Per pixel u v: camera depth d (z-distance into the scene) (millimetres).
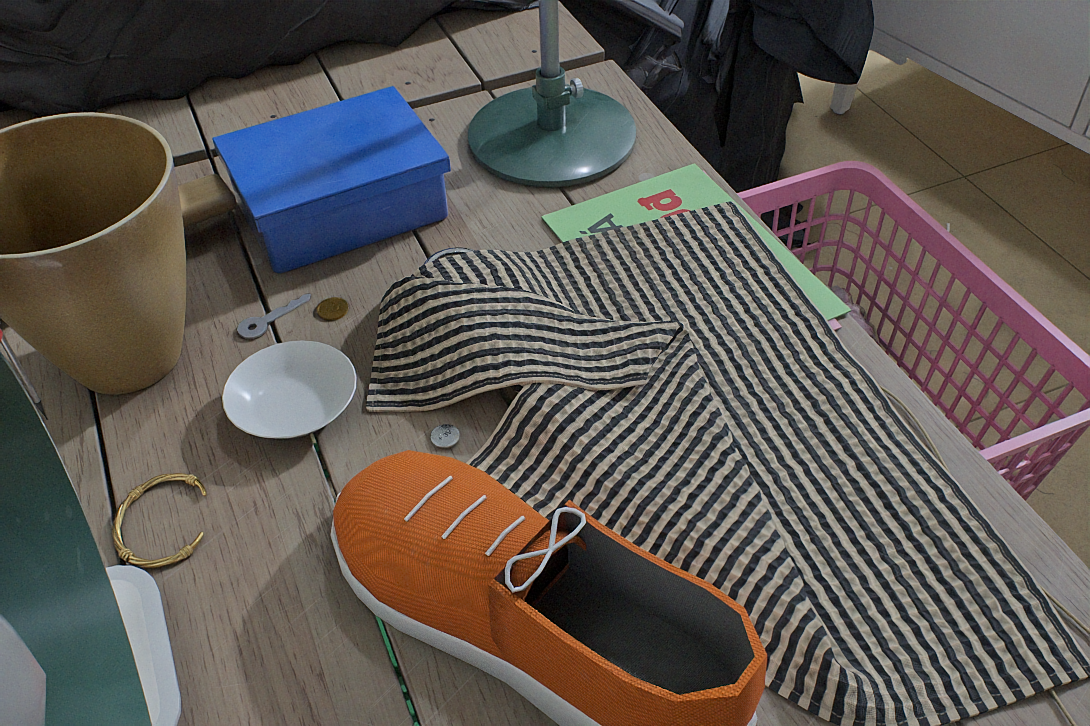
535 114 945
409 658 598
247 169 820
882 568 627
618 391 721
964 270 1096
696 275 805
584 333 739
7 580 261
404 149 832
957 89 1790
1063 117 1411
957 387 1145
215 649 607
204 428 722
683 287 796
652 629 567
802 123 1737
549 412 688
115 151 722
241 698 585
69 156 724
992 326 1400
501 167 902
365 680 590
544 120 921
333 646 605
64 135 715
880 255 1505
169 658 578
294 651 604
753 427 705
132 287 659
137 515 674
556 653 519
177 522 669
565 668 521
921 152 1671
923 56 1556
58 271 620
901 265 1183
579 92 915
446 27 1090
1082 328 1392
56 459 262
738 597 606
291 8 991
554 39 870
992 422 1109
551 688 547
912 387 729
